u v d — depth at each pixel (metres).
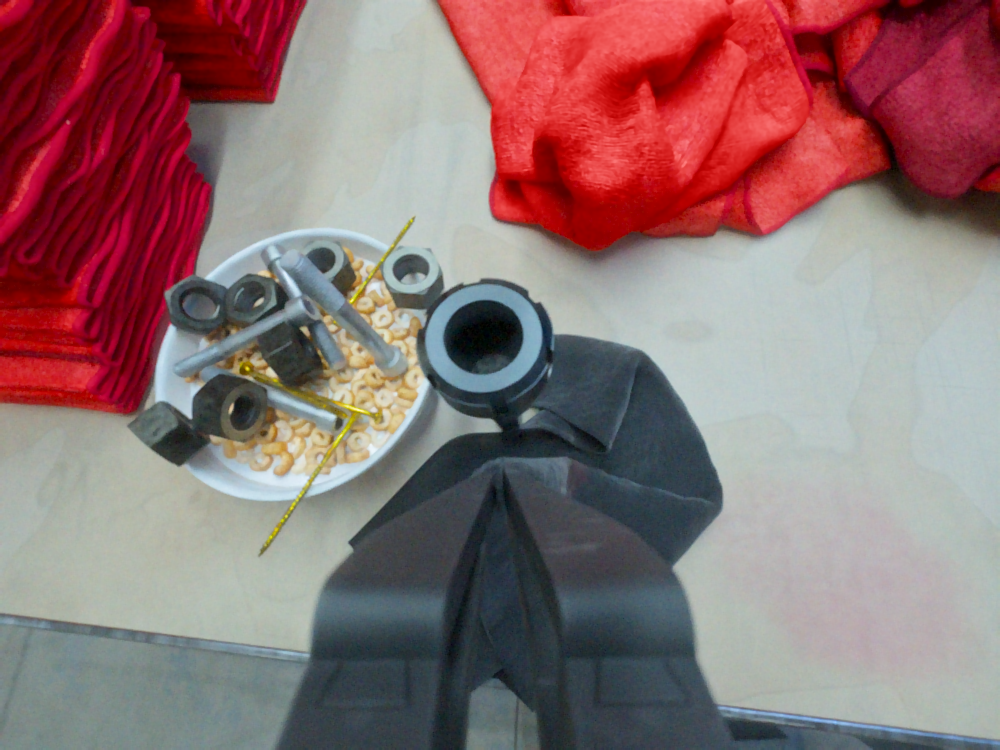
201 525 0.286
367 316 0.269
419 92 0.393
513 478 0.124
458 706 0.087
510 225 0.339
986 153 0.260
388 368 0.239
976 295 0.290
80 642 1.130
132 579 0.279
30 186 0.227
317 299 0.192
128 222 0.286
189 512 0.289
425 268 0.249
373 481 0.285
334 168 0.373
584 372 0.281
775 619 0.242
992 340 0.280
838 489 0.260
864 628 0.237
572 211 0.305
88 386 0.275
